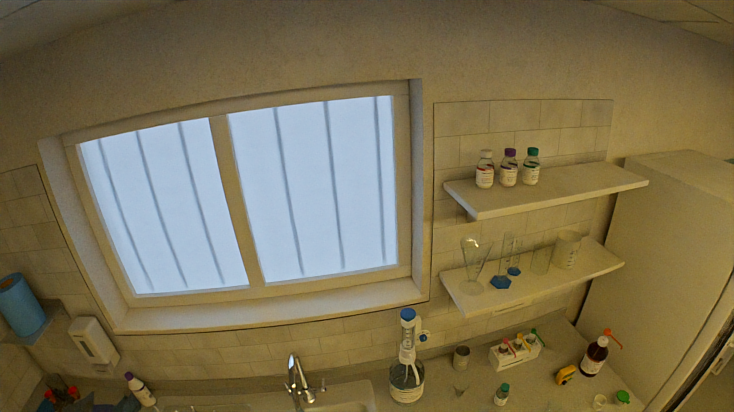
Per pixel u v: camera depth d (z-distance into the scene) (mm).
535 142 964
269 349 1096
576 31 849
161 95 724
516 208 770
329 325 1094
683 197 772
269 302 1129
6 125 627
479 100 885
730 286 590
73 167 835
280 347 1100
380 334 1156
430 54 812
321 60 772
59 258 812
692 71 997
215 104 871
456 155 931
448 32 797
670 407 1051
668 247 842
